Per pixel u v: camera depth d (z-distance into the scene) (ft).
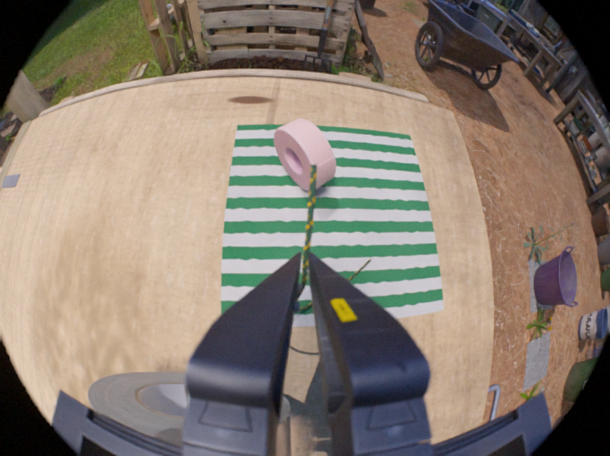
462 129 5.267
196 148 0.897
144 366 0.609
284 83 1.059
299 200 0.851
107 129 0.912
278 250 0.787
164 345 0.647
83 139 0.886
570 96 8.216
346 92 1.070
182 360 0.639
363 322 0.210
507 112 6.111
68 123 0.924
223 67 4.892
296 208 0.840
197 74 1.208
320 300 0.279
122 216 0.776
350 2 3.496
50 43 7.671
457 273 0.810
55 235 0.708
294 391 0.641
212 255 0.765
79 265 0.688
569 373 2.990
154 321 0.670
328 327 0.233
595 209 5.504
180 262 0.746
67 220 0.740
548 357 3.309
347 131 0.976
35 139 0.876
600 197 4.531
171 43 4.345
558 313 3.743
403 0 9.191
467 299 0.778
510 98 6.611
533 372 3.198
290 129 0.682
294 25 4.165
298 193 0.860
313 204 0.326
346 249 0.806
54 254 0.680
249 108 0.985
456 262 0.825
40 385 0.432
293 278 0.296
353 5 3.619
